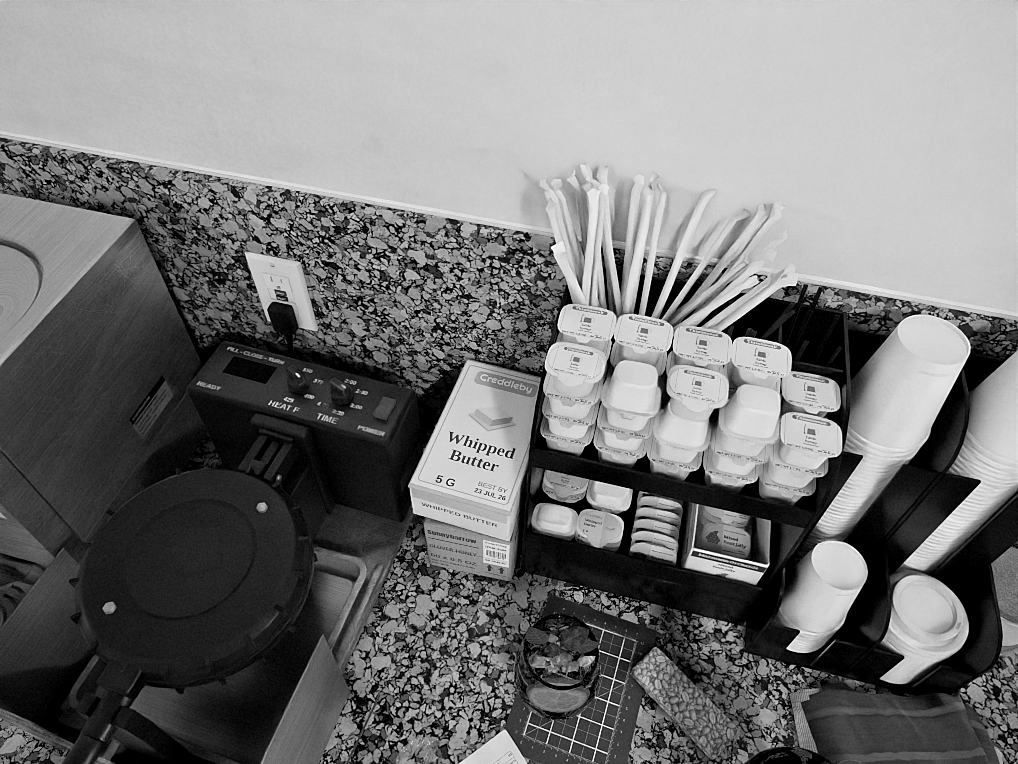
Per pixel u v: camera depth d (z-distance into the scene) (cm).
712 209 69.4
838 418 65.7
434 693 81.6
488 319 85.8
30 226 77.3
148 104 76.9
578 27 59.8
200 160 81.0
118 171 82.7
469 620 86.9
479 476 80.0
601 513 85.1
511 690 81.9
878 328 72.6
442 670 83.2
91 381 77.4
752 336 66.7
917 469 69.5
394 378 99.2
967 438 69.2
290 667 80.7
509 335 86.9
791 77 58.6
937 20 53.0
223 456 93.1
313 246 83.9
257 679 79.9
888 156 61.4
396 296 86.8
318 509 89.4
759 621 81.2
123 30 70.9
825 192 65.3
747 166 65.3
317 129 73.9
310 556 72.4
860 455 70.3
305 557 71.1
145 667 63.7
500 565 86.9
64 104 79.8
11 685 71.1
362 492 88.8
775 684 82.9
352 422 80.6
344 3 63.3
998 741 79.6
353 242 81.9
